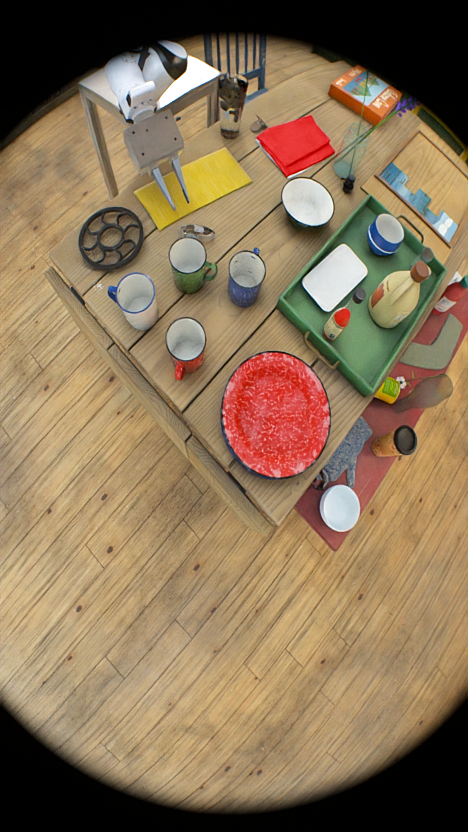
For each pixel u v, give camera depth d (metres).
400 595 1.378
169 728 1.187
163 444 1.410
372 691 1.285
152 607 1.279
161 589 1.296
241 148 0.842
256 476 0.672
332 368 0.697
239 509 0.739
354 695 1.276
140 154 0.647
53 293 1.496
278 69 1.998
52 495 1.323
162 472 1.386
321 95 0.933
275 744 1.209
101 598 1.265
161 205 0.773
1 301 1.464
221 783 1.153
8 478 1.317
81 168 1.657
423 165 0.908
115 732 1.160
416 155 0.914
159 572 1.308
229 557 1.346
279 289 0.762
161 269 0.743
